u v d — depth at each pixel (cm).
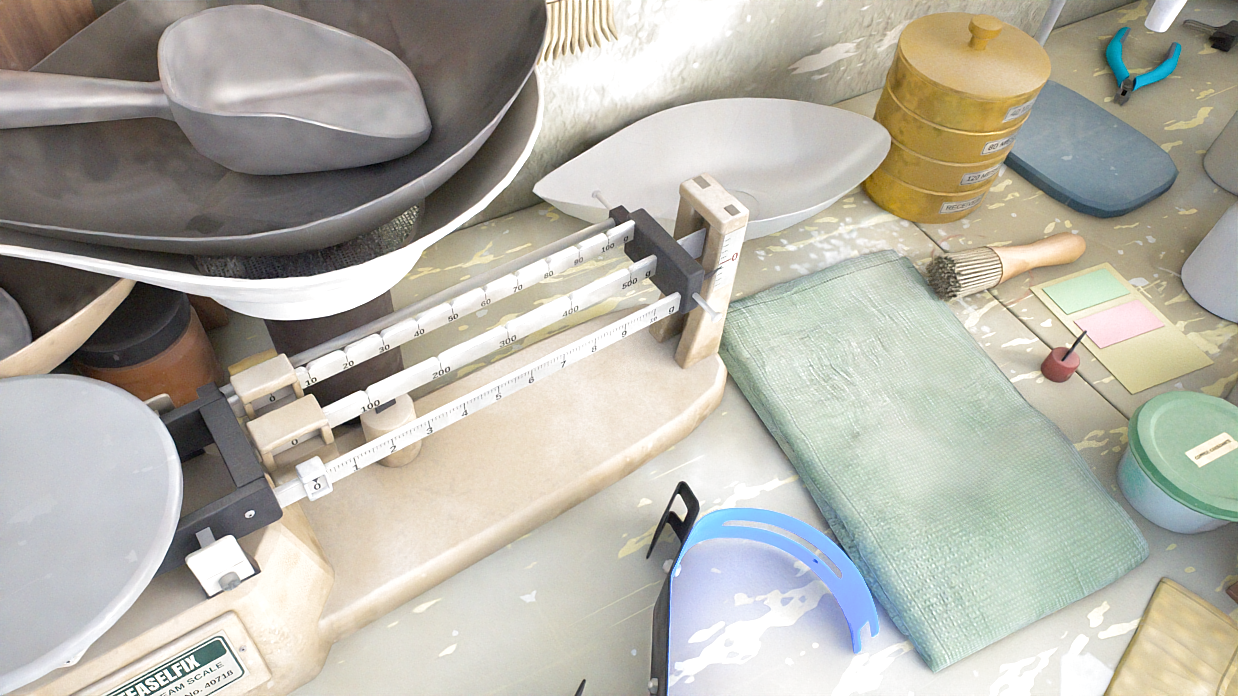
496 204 68.7
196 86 41.7
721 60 69.4
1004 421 57.3
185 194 42.6
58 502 36.3
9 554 34.8
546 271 49.1
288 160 39.8
